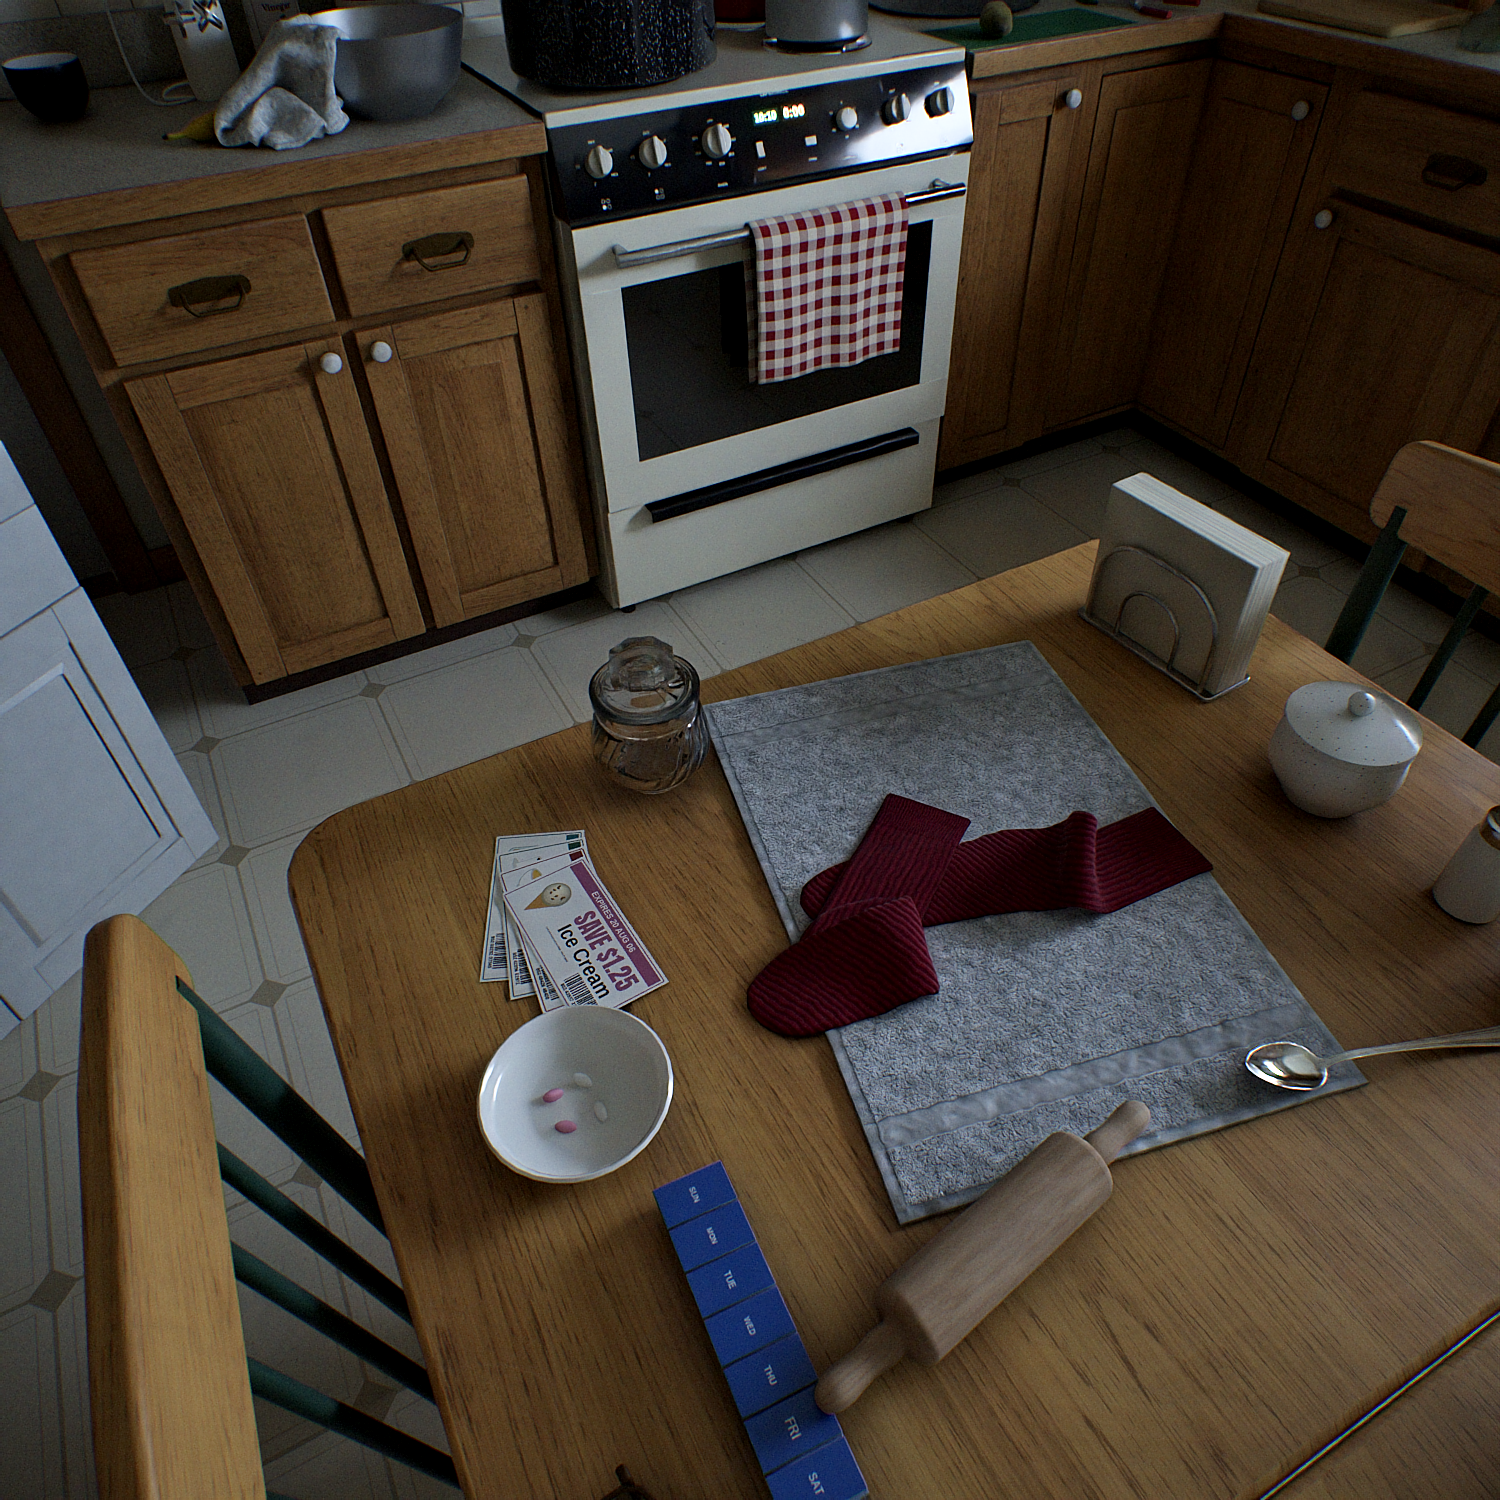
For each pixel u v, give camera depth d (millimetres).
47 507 2251
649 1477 508
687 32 1653
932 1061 656
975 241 2109
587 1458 514
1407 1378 533
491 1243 588
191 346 1571
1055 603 994
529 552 2050
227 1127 1447
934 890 743
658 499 2070
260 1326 1266
